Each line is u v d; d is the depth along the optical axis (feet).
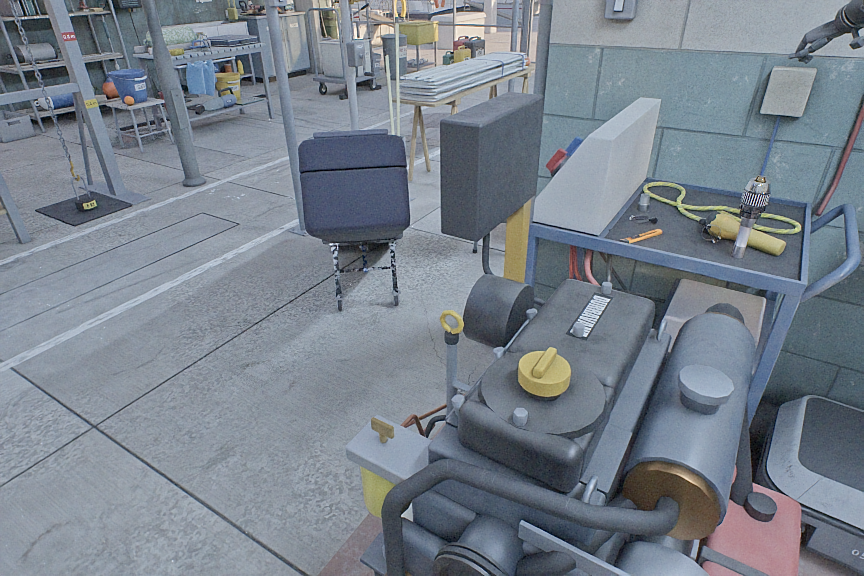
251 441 5.832
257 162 14.484
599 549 2.027
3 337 7.627
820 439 4.634
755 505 3.354
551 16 5.827
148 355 7.195
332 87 23.725
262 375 6.788
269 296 8.448
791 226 4.599
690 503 1.865
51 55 18.277
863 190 4.821
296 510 5.071
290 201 11.954
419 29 24.925
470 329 2.990
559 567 1.872
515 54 14.166
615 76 5.518
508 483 1.849
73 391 6.598
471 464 1.942
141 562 4.652
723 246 4.300
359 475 5.408
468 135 2.973
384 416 6.118
